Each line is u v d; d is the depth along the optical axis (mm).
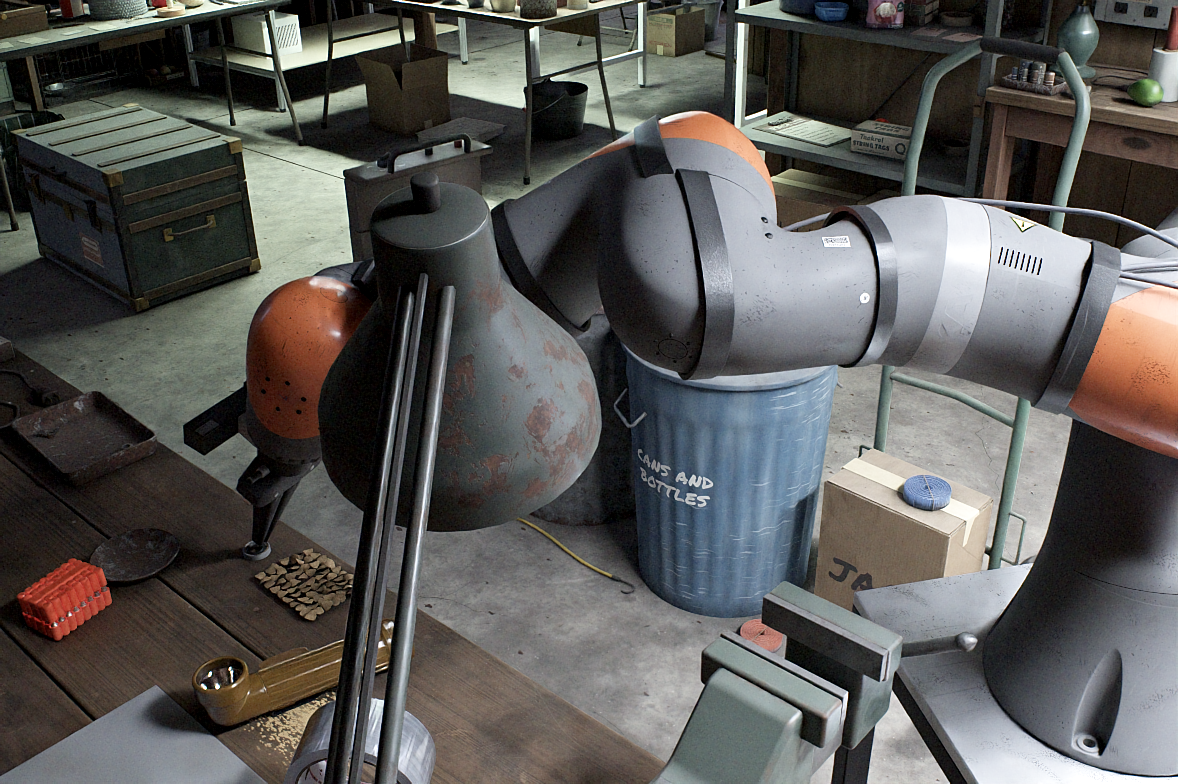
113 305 4117
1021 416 2151
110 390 3547
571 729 1072
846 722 967
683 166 850
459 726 1078
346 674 420
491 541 2820
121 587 1271
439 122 5987
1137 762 969
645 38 6544
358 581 439
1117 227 3503
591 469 2785
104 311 4072
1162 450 849
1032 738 1016
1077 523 975
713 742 873
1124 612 946
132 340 3858
